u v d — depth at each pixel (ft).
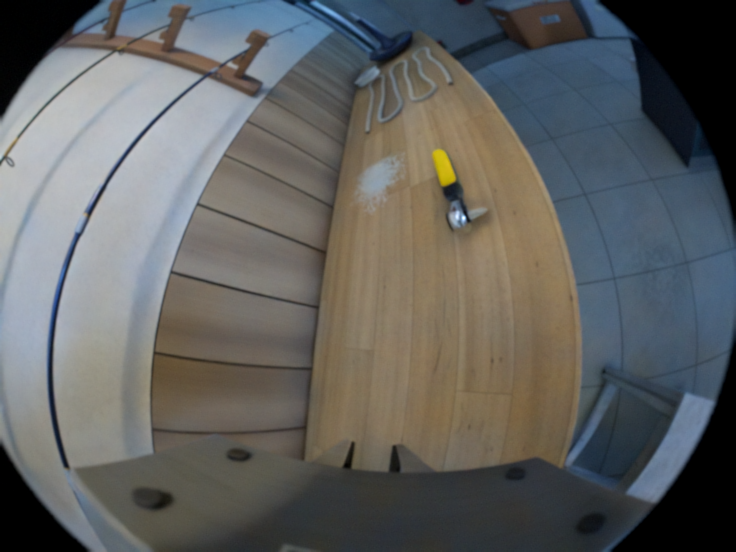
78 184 0.382
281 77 1.129
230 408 0.703
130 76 0.422
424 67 0.990
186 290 0.688
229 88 0.855
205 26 0.649
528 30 1.646
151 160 0.606
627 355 1.151
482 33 2.914
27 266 0.225
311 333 1.026
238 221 0.866
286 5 1.321
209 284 0.752
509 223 0.506
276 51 1.122
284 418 0.841
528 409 0.348
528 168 0.477
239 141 0.896
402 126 0.974
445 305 0.597
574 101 1.772
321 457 0.269
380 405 0.646
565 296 0.363
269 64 1.064
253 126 0.955
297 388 0.919
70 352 0.337
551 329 0.371
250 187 0.921
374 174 1.023
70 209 0.369
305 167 1.164
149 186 0.608
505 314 0.465
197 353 0.674
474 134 0.640
